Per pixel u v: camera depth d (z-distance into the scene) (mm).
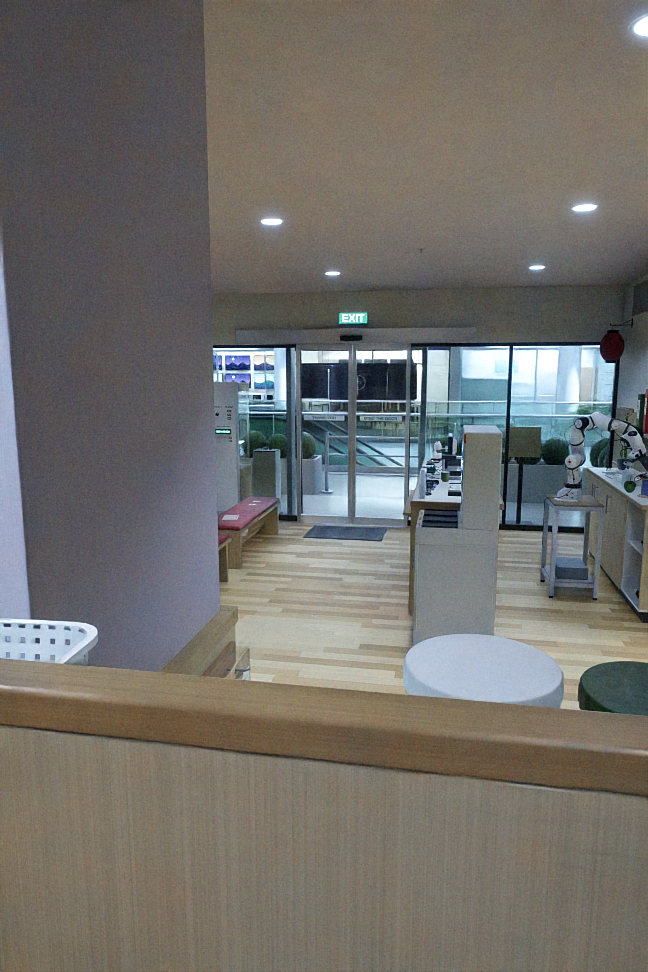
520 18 1785
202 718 280
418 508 4640
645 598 4826
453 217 4051
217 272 6240
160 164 1251
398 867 274
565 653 4341
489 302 7392
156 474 1274
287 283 6996
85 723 291
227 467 8179
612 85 2199
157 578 1293
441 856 269
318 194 3533
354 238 4677
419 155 2903
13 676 308
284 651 4372
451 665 364
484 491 3927
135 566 1200
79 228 989
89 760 294
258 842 285
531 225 4268
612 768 250
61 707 292
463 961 275
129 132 1130
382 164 3027
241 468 8521
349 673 4051
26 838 308
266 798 280
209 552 1572
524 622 4883
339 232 4479
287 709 277
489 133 2638
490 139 2705
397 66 2063
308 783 275
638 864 254
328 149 2825
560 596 5455
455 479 5552
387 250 5130
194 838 290
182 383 1385
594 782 252
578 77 2140
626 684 359
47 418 924
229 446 8130
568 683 3920
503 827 262
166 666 1339
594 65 2057
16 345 854
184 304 1383
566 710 276
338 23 1811
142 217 1186
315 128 2584
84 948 312
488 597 4025
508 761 257
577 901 261
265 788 280
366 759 269
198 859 292
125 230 1127
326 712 275
